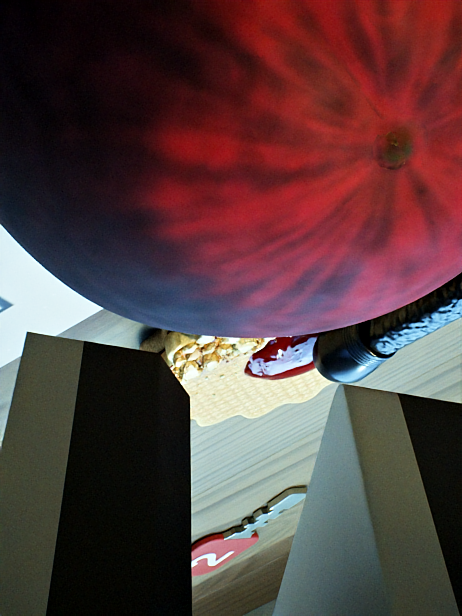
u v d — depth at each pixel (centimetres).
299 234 13.4
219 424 36.7
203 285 14.1
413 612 6.3
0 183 14.5
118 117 13.0
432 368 38.8
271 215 13.2
